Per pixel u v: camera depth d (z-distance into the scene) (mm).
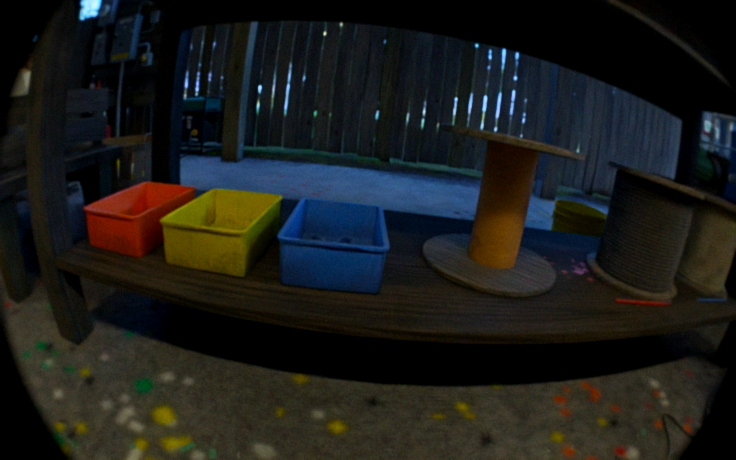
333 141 3197
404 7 765
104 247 500
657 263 549
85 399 375
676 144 3079
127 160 1105
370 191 2065
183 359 565
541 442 459
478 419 524
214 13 759
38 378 350
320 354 666
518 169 576
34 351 402
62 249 453
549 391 588
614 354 695
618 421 473
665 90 786
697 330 761
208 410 465
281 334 708
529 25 753
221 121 3130
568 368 657
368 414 526
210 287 468
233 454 395
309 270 502
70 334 475
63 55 355
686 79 604
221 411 471
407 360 679
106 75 2732
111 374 459
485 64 2956
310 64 2980
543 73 2953
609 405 523
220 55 2927
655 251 548
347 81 3030
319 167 2646
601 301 550
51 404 319
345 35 2897
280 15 770
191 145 3039
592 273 680
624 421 469
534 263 674
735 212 493
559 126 2414
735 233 519
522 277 602
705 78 509
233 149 2498
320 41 2912
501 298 544
